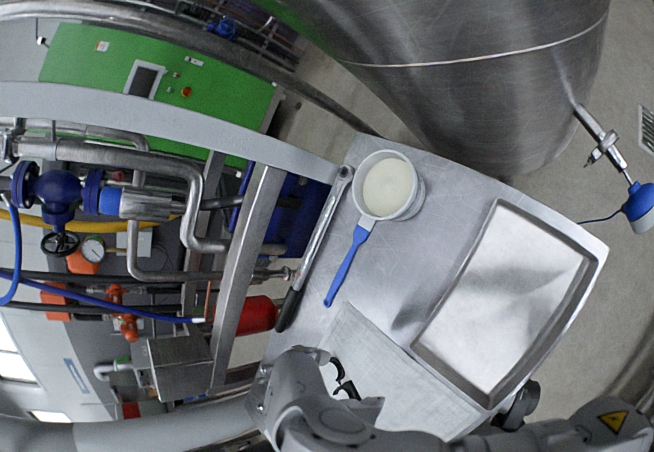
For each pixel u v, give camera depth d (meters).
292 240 0.719
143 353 2.230
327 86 1.756
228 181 1.659
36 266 1.083
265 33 1.741
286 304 0.454
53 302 1.200
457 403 0.233
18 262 0.223
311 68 1.939
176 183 2.048
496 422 0.298
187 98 1.306
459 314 0.255
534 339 0.180
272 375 0.188
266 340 2.122
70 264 1.260
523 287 0.201
